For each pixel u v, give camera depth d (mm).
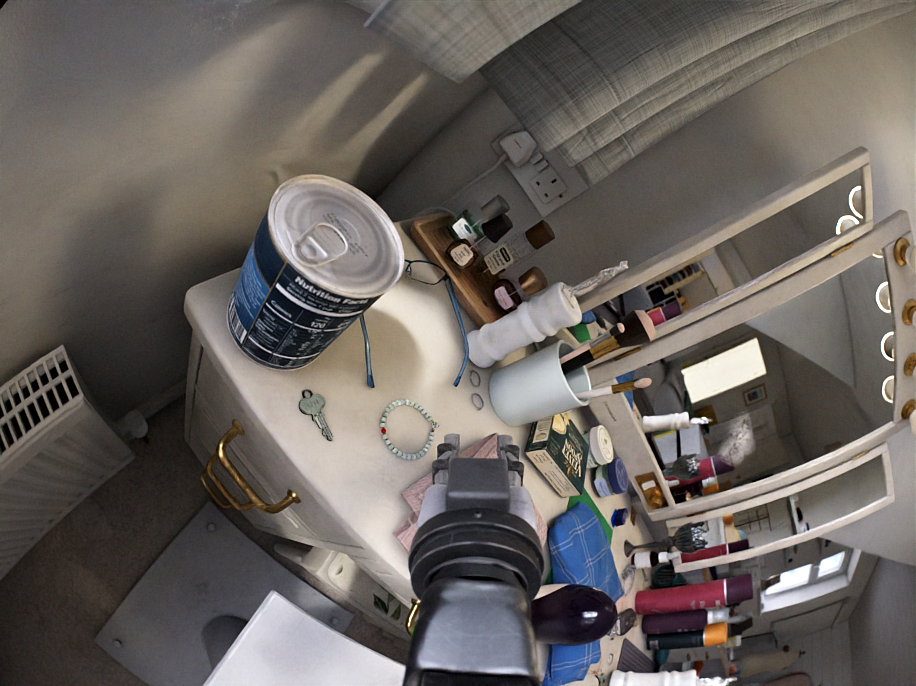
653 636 451
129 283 253
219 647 367
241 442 285
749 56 142
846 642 1007
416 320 355
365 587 443
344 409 251
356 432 251
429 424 311
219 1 89
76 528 335
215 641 391
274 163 296
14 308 106
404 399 295
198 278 375
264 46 150
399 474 264
